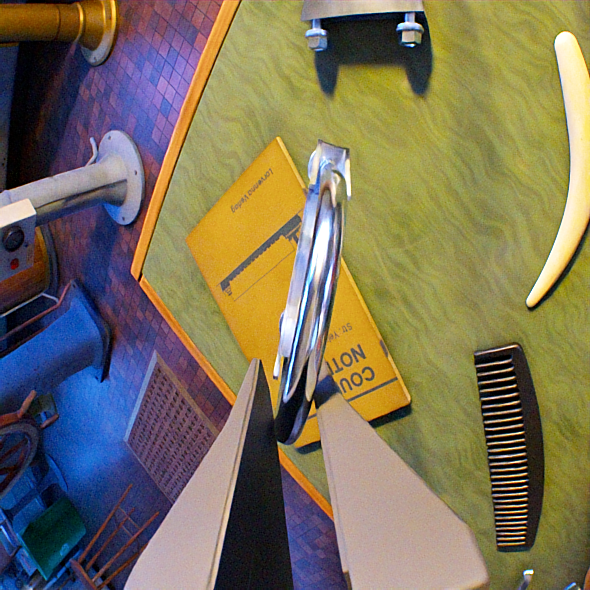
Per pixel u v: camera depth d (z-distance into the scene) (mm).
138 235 1671
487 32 187
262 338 328
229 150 294
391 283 265
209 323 363
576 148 176
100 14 1333
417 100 219
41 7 1107
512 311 228
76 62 1560
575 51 161
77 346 1961
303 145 264
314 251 83
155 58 1334
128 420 2276
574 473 234
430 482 299
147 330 1853
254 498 83
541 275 211
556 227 200
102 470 2852
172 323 392
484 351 241
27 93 1840
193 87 292
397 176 240
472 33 191
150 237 370
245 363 356
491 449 260
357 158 249
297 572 1926
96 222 1813
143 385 2030
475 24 188
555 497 247
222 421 1779
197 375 1761
